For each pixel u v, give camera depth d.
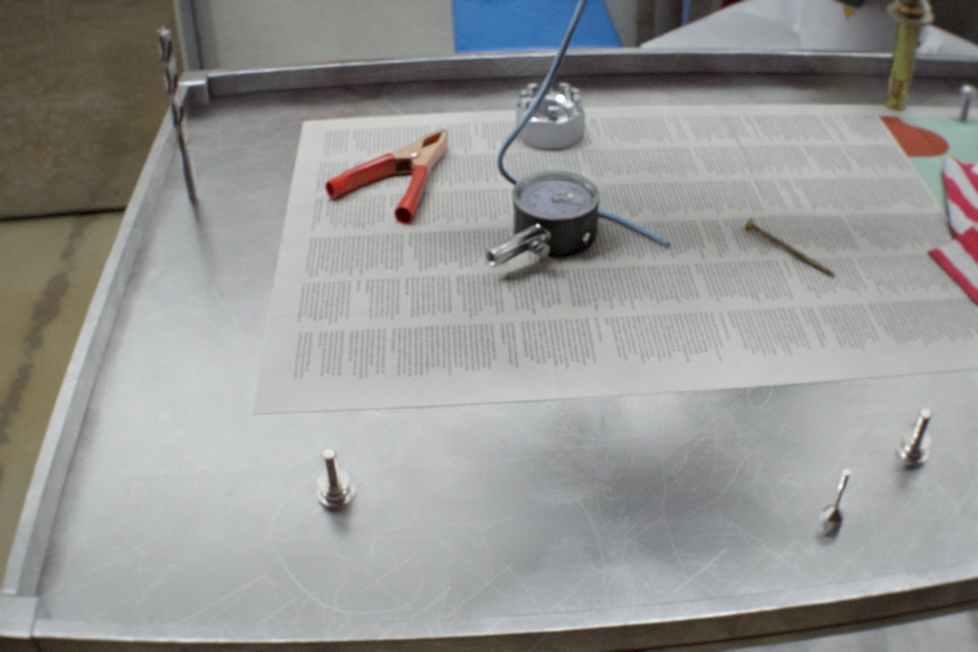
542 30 1.883
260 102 0.827
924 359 0.571
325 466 0.485
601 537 0.481
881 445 0.520
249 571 0.467
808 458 0.515
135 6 1.962
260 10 2.113
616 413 0.545
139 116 2.121
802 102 0.815
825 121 0.790
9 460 1.677
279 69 0.830
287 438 0.534
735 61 0.848
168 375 0.573
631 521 0.488
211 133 0.789
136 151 2.173
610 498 0.500
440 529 0.487
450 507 0.497
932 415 0.535
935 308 0.607
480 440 0.532
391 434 0.536
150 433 0.537
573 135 0.755
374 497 0.503
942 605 0.438
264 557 0.474
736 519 0.486
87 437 0.534
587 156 0.747
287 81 0.837
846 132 0.777
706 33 1.244
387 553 0.476
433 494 0.504
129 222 0.659
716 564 0.466
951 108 0.815
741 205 0.696
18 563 0.441
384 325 0.604
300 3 2.111
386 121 0.793
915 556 0.462
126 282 0.638
